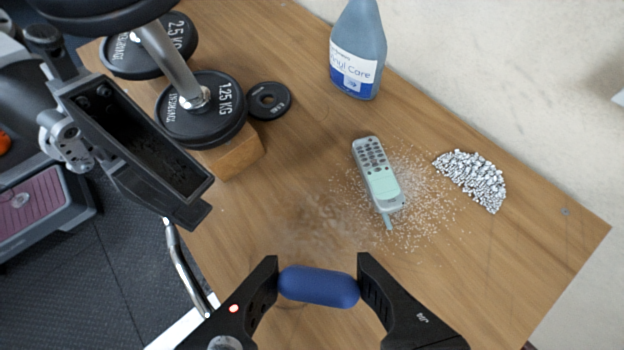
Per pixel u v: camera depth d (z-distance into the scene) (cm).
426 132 46.2
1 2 235.6
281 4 65.7
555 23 32.3
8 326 114.6
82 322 113.5
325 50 57.2
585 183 41.1
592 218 37.9
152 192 21.8
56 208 117.0
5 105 16.2
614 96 29.0
